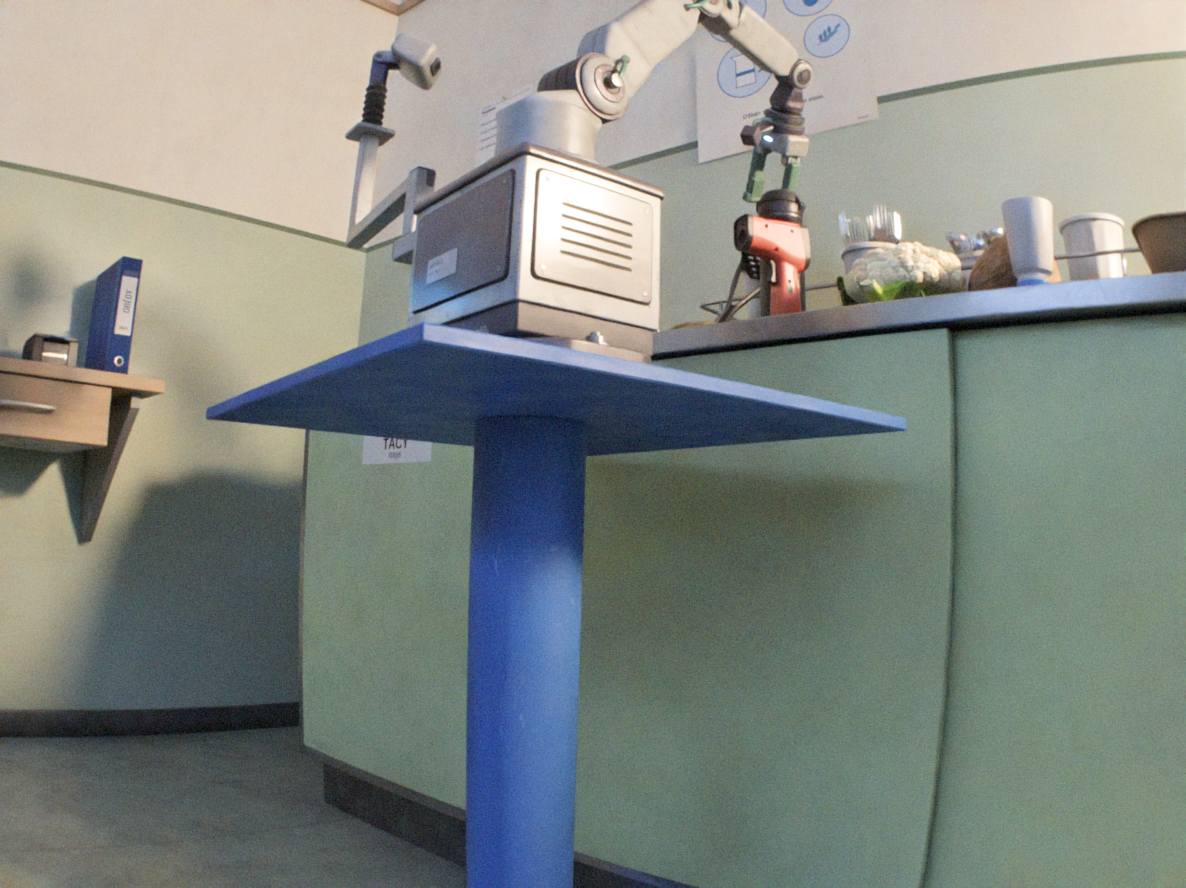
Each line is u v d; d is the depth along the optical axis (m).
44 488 1.823
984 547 0.852
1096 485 0.775
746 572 1.021
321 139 2.469
